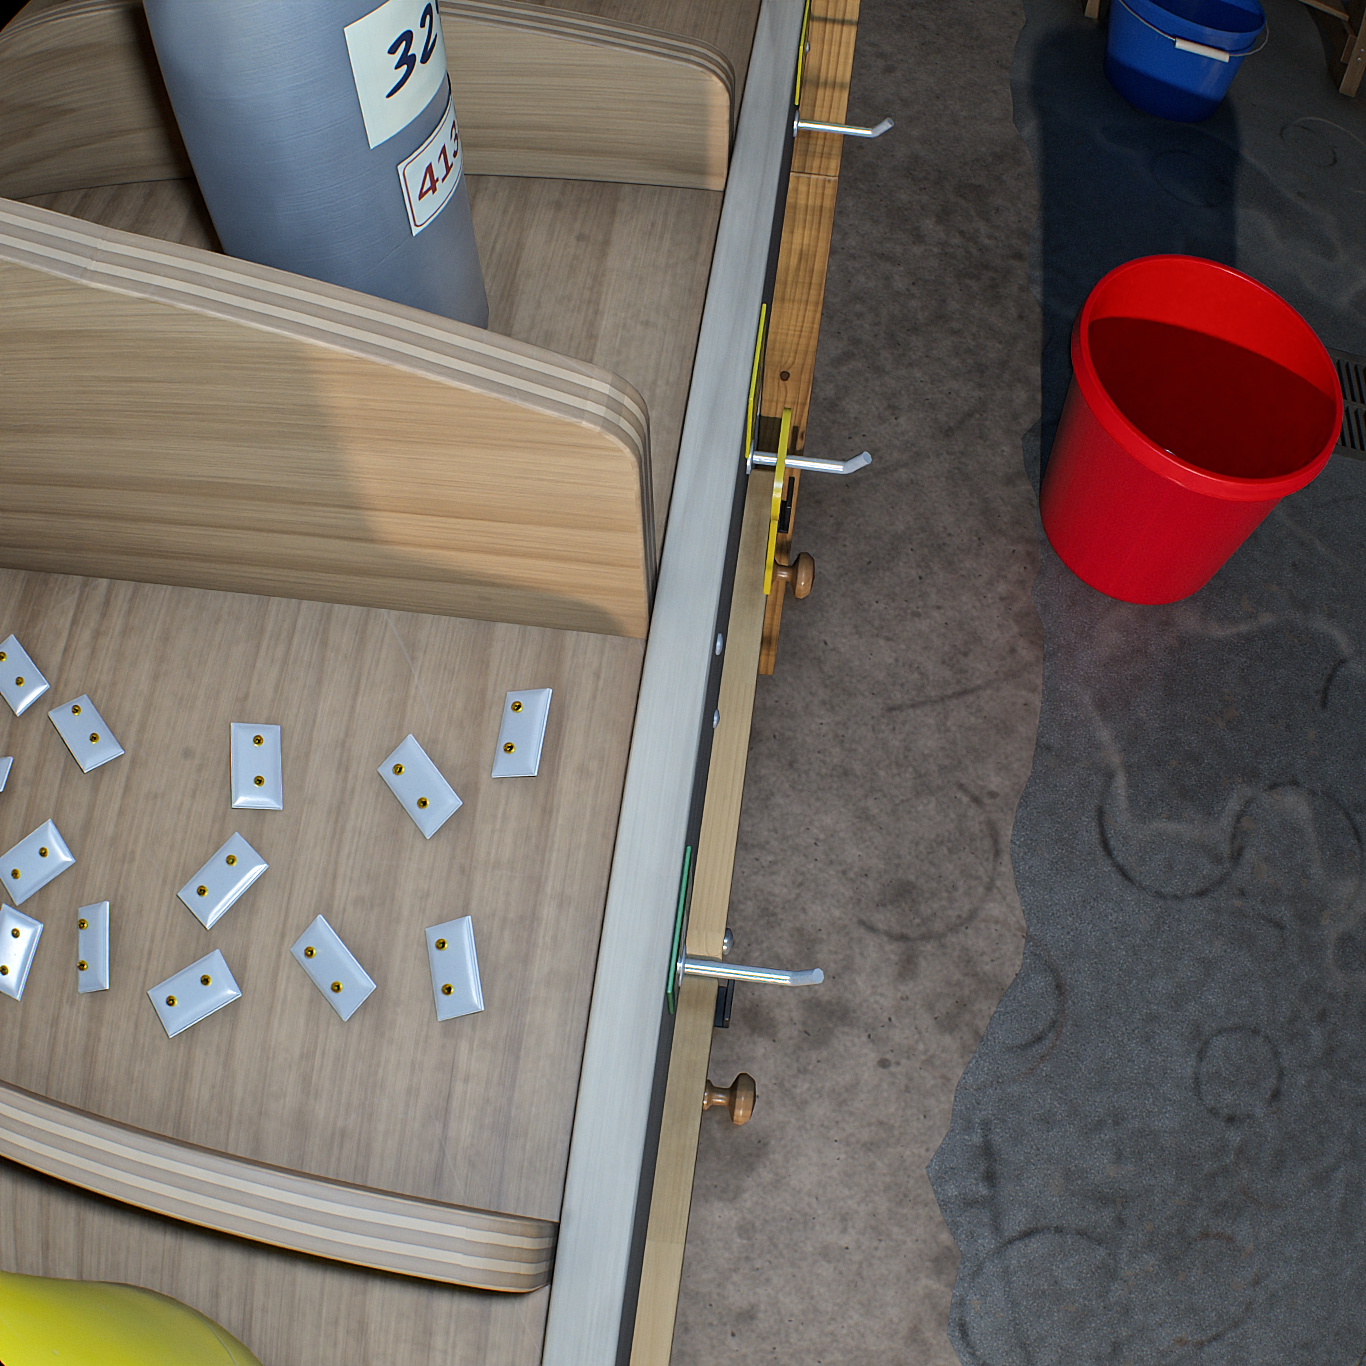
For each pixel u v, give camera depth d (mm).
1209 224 1786
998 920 1370
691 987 818
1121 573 1462
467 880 370
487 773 383
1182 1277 1210
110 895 363
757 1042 1314
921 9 1974
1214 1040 1316
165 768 380
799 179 771
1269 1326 1180
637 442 309
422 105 321
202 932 360
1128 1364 1172
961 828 1410
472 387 288
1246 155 1864
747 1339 1190
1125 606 1519
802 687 1470
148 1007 350
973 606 1516
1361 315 1735
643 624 390
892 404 1626
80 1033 346
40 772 378
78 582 405
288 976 357
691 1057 801
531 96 436
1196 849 1402
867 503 1567
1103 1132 1277
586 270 459
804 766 1434
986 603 1518
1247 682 1485
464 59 419
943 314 1689
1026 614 1514
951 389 1639
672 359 443
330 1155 337
